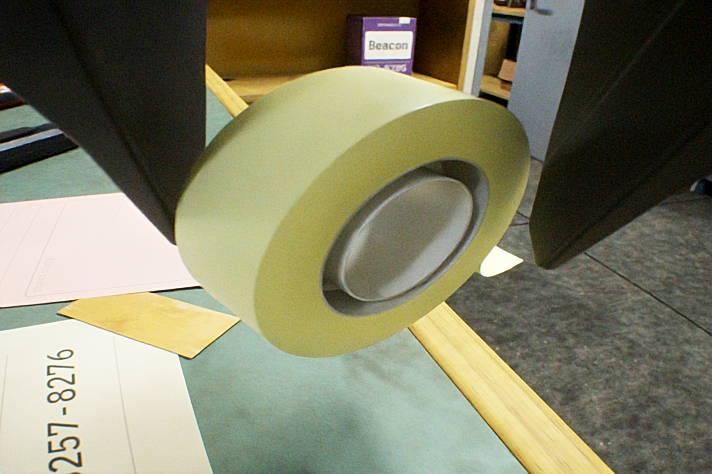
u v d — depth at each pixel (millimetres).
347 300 91
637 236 2114
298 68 1557
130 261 207
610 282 1792
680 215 2318
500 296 1697
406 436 135
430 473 125
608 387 1333
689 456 1125
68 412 137
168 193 70
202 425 136
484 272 113
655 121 59
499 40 4315
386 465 127
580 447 132
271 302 69
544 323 1574
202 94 81
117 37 51
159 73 64
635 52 64
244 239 64
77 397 142
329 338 85
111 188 276
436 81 1521
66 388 145
